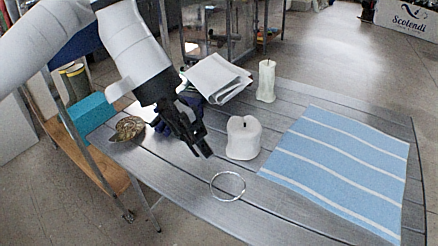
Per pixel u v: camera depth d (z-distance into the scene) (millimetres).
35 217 946
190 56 2482
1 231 814
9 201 995
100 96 1213
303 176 402
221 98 532
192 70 661
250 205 364
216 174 416
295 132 505
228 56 2178
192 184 403
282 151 458
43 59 207
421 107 1741
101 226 967
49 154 1374
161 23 855
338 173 402
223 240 938
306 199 365
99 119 1175
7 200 998
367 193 356
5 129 1207
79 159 1062
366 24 4625
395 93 1956
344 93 1954
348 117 543
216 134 515
